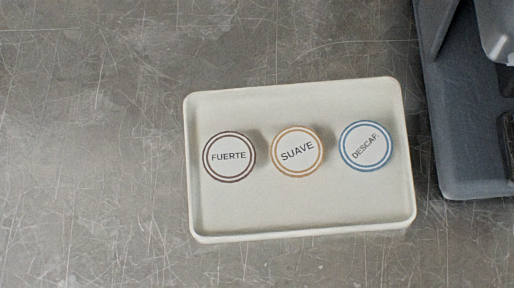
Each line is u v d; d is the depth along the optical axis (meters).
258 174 0.765
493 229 0.747
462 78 0.751
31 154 0.782
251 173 0.765
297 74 0.796
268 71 0.797
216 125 0.780
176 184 0.769
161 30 0.814
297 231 0.730
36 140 0.786
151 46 0.809
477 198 0.733
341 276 0.740
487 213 0.751
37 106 0.796
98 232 0.759
